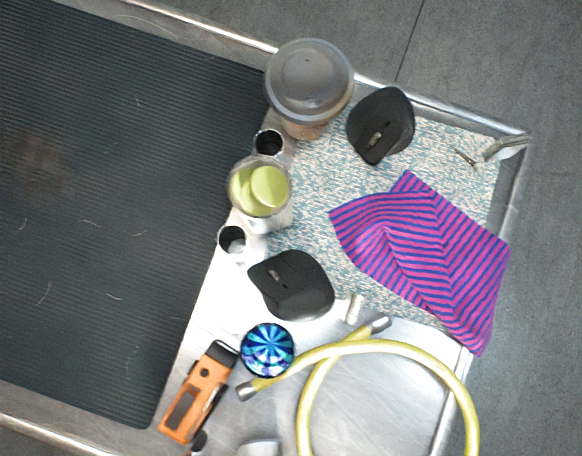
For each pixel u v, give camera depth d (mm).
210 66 740
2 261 701
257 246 712
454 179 724
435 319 699
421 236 704
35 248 704
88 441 677
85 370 683
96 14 755
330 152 728
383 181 723
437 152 729
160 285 698
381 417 683
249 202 575
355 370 691
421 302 700
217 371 635
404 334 697
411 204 708
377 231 695
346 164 726
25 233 707
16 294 696
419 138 732
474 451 662
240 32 745
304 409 668
